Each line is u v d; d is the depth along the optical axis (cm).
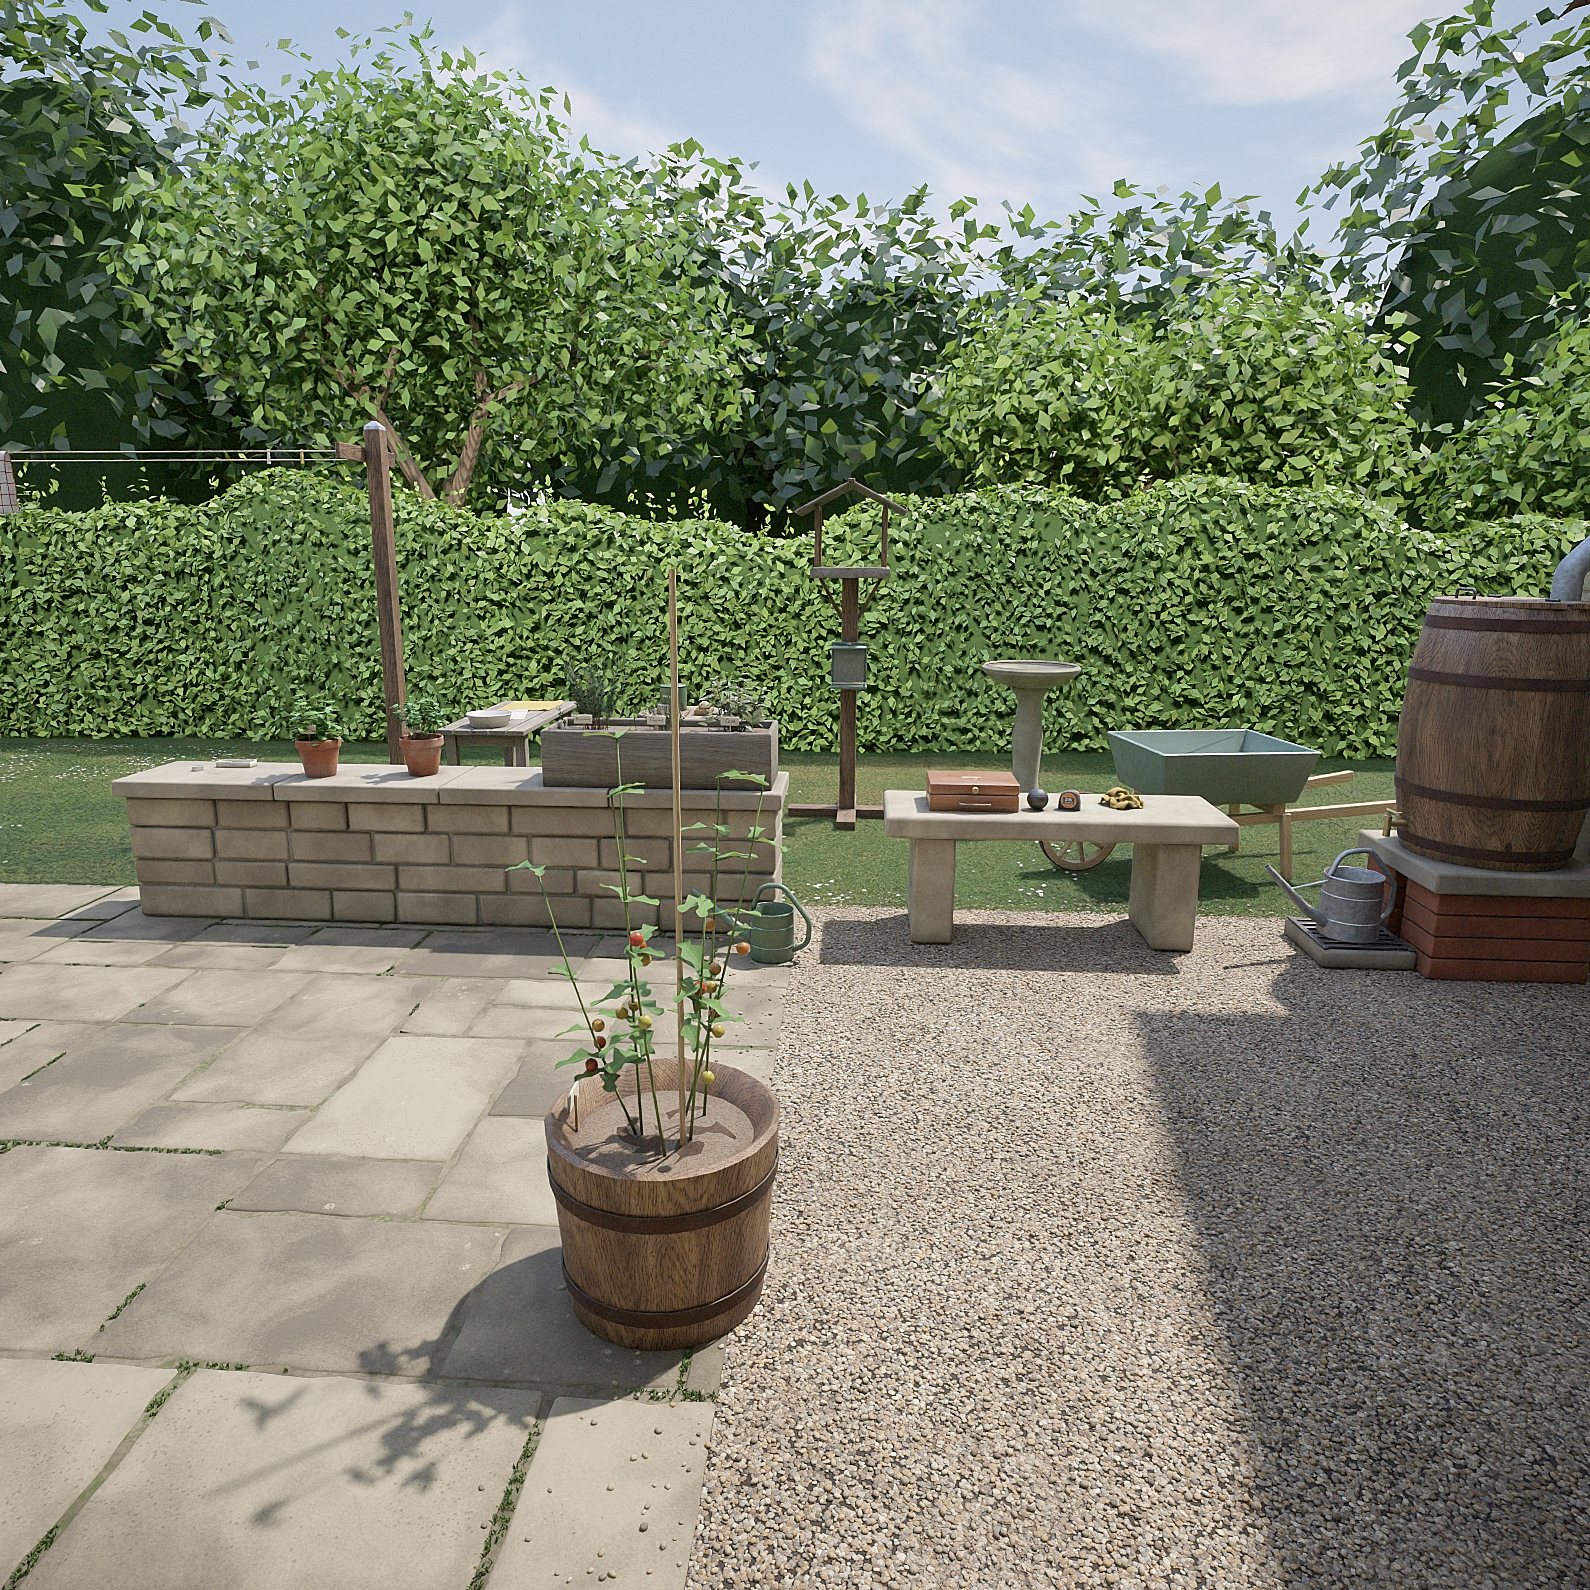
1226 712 705.7
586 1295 181.5
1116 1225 214.1
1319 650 683.6
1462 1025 304.9
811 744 730.3
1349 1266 202.0
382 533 527.4
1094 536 692.4
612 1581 139.7
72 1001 318.5
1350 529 674.9
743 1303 185.6
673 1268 175.1
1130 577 688.2
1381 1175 231.5
